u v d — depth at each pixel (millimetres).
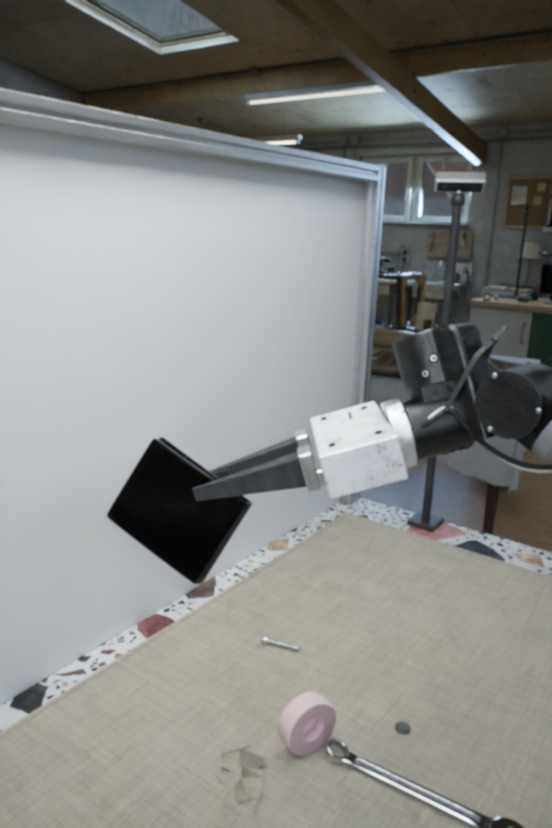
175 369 997
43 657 891
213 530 599
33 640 872
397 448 537
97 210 830
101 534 936
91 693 873
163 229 926
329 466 540
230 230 1041
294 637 1008
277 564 1225
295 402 1290
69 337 830
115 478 938
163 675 913
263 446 1227
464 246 7050
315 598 1116
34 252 769
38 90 6978
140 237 895
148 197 893
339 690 895
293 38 5277
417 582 1179
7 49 6343
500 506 3404
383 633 1025
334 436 577
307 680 912
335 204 1276
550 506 3426
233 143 967
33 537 842
